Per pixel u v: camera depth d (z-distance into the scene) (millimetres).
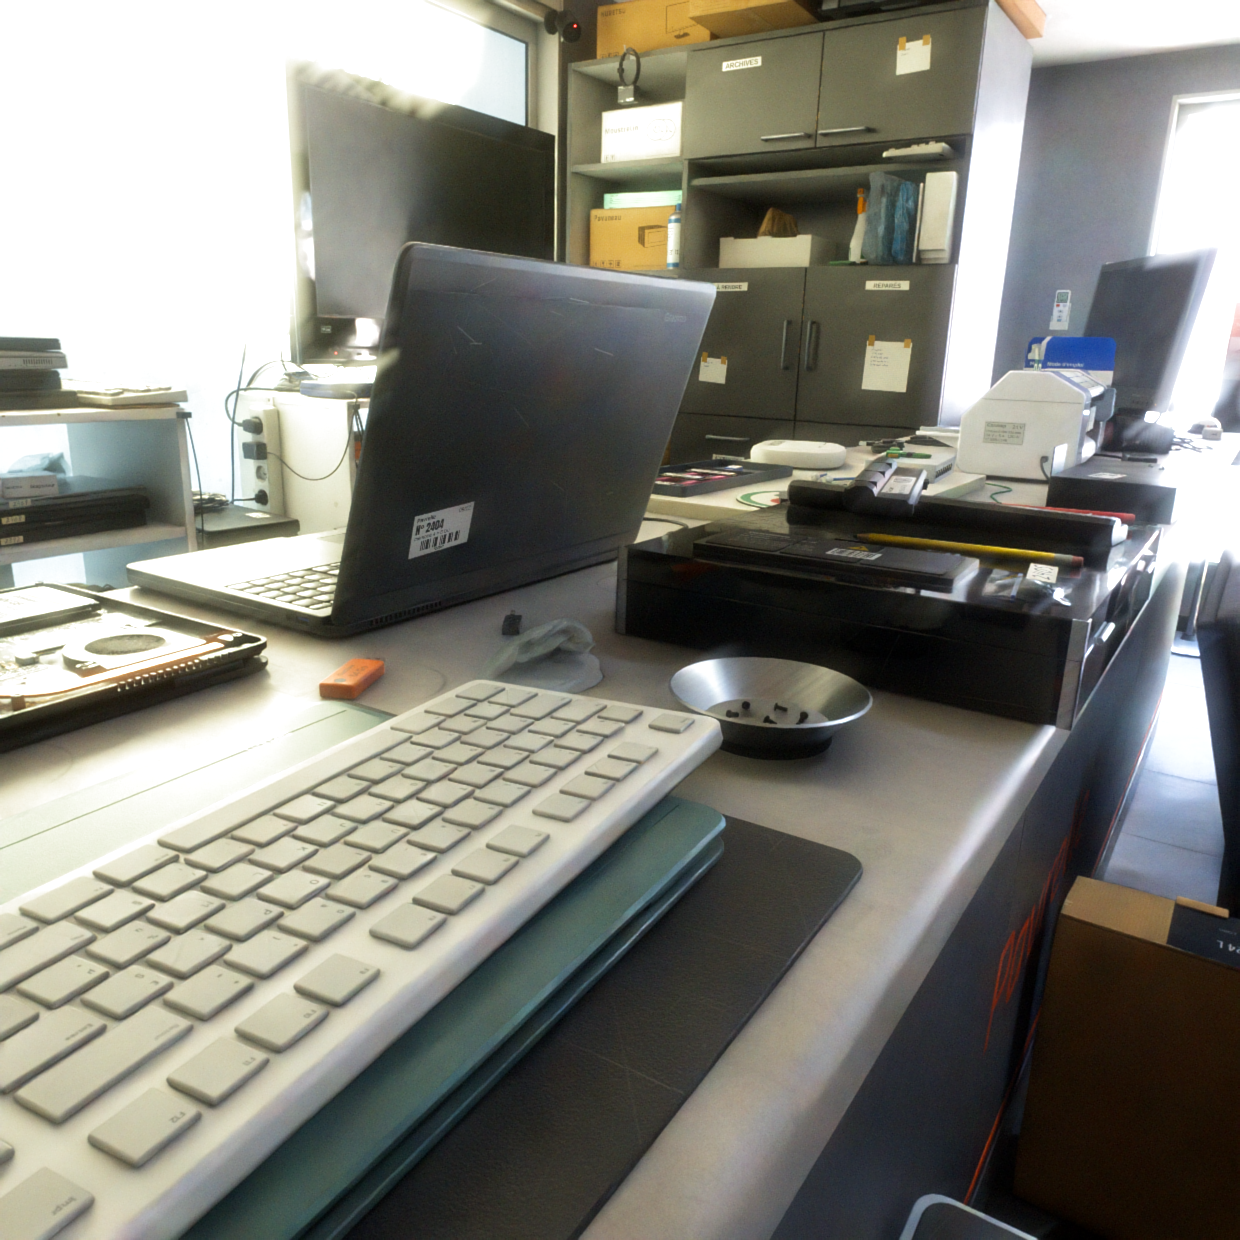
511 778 364
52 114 1979
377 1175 219
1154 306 2182
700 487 1190
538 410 693
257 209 2397
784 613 597
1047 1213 1289
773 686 539
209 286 2328
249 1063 216
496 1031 251
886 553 627
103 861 310
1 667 536
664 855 338
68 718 486
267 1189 202
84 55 2010
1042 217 3992
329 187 2170
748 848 384
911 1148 787
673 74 3071
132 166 2129
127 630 593
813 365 2797
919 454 1409
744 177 2821
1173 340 2074
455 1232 216
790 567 607
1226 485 8989
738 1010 290
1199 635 1246
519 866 304
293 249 2126
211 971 249
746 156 2796
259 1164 205
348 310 2272
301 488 2239
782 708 517
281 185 2104
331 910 276
